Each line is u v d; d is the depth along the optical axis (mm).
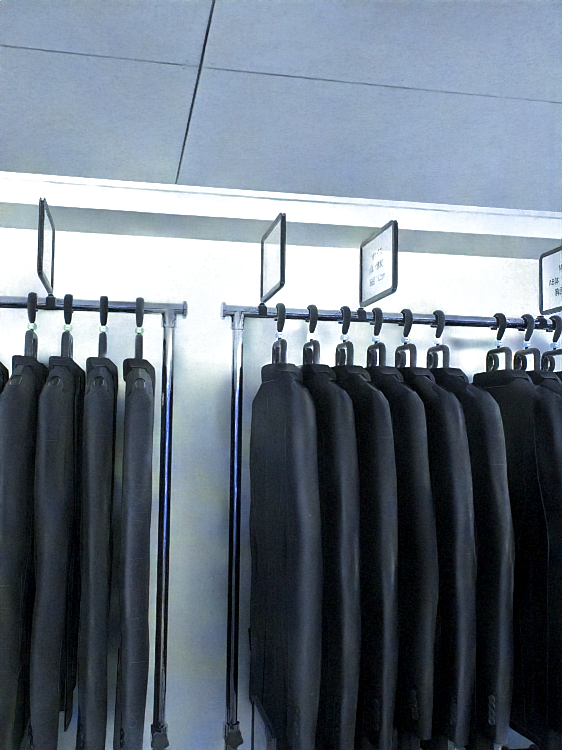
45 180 1701
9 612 1297
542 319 1832
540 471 1573
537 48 1122
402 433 1502
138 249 1969
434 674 1525
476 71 1193
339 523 1417
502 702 1453
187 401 1969
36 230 1924
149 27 1075
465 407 1581
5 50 1149
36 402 1502
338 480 1428
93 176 1709
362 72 1200
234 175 1688
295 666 1412
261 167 1635
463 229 1898
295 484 1428
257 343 2013
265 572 1720
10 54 1160
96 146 1528
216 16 1044
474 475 1526
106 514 1356
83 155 1579
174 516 1944
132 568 1330
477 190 1772
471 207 1892
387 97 1287
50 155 1583
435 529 1453
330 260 2065
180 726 1915
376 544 1426
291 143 1497
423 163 1599
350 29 1073
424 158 1570
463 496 1454
